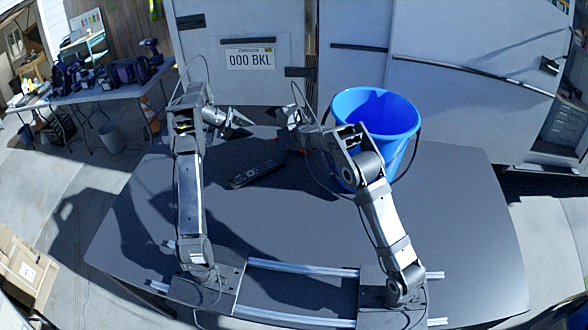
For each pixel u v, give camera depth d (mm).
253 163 979
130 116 2733
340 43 1103
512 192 1650
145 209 838
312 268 656
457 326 489
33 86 2108
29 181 2025
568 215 1319
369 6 960
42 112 3291
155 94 3061
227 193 881
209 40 1395
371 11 973
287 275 665
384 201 510
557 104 1100
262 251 721
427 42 946
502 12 728
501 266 581
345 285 632
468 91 1050
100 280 1331
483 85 1003
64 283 1262
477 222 716
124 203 858
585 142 1049
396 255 482
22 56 3706
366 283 605
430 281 604
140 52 3696
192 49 1447
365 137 544
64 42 3202
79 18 3159
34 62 3294
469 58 936
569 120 1061
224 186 904
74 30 3326
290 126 788
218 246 707
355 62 1156
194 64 1520
